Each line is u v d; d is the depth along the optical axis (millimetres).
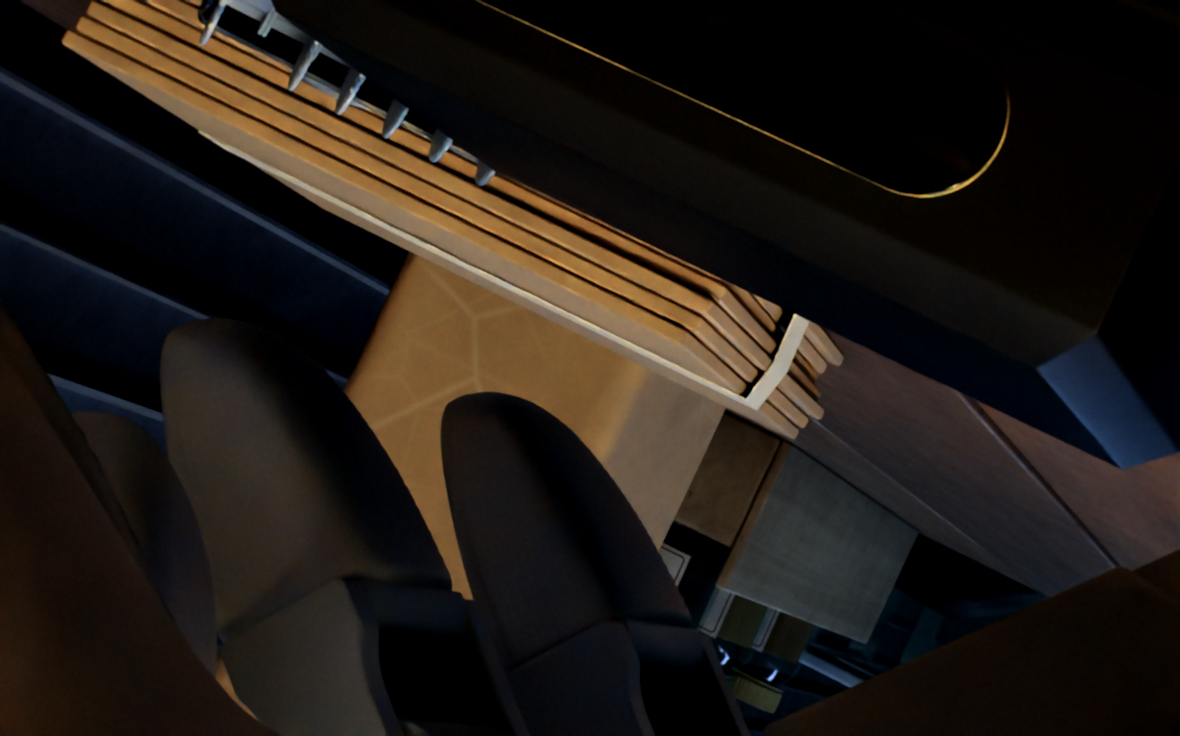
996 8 283
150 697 138
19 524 142
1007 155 275
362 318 2399
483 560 370
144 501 270
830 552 2484
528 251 807
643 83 284
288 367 326
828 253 281
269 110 817
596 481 376
